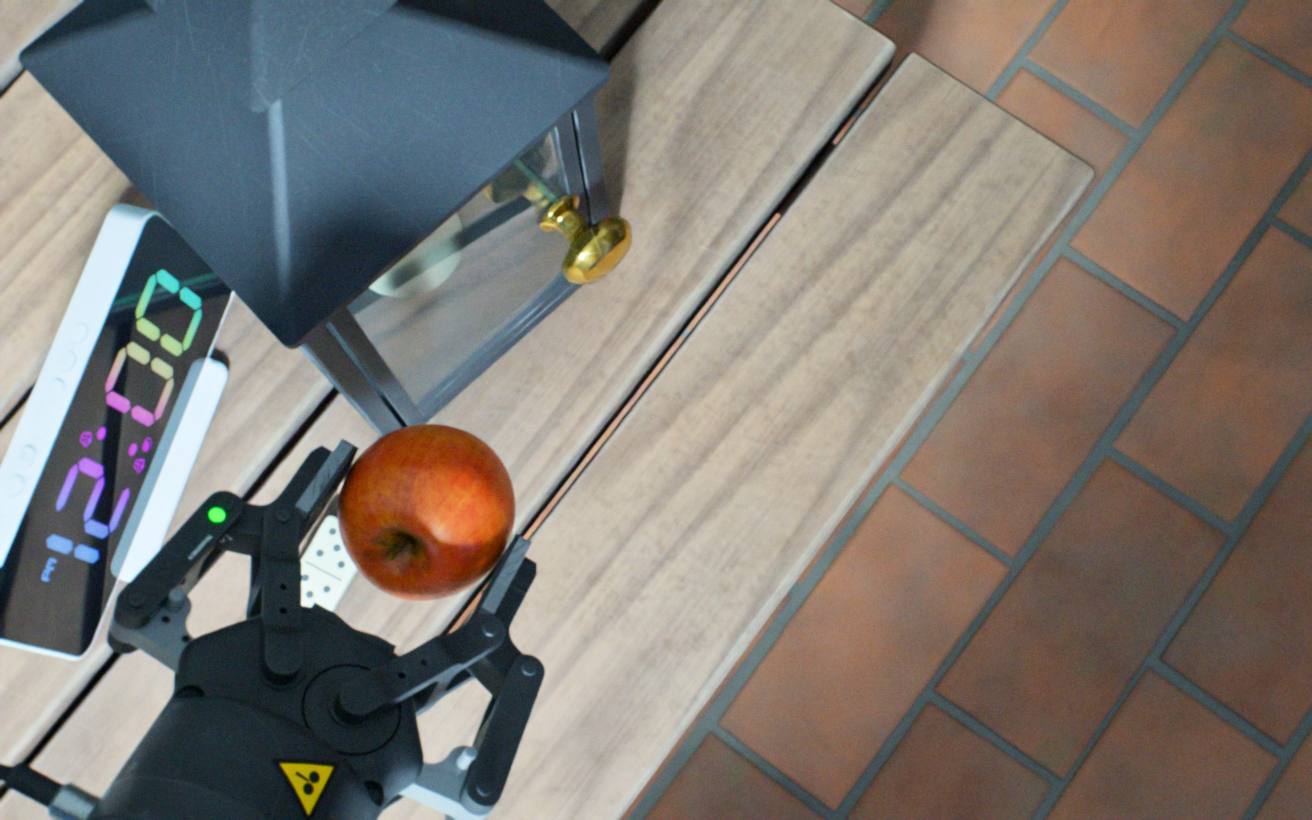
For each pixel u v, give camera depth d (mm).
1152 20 1602
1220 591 1466
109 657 754
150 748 480
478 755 527
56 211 795
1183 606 1467
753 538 745
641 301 774
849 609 1473
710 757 1445
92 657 743
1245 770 1428
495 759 528
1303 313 1526
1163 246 1545
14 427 769
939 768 1437
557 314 774
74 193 797
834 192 784
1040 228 776
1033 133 788
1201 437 1501
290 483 568
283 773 472
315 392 770
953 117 791
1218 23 1601
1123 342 1524
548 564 745
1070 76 1591
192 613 746
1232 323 1525
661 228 783
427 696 550
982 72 1595
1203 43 1596
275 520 551
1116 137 1575
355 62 540
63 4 823
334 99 541
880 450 753
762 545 744
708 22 808
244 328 777
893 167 786
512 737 535
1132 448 1501
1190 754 1433
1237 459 1496
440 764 528
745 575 741
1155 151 1569
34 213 795
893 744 1446
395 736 521
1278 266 1537
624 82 802
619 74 803
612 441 758
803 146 791
